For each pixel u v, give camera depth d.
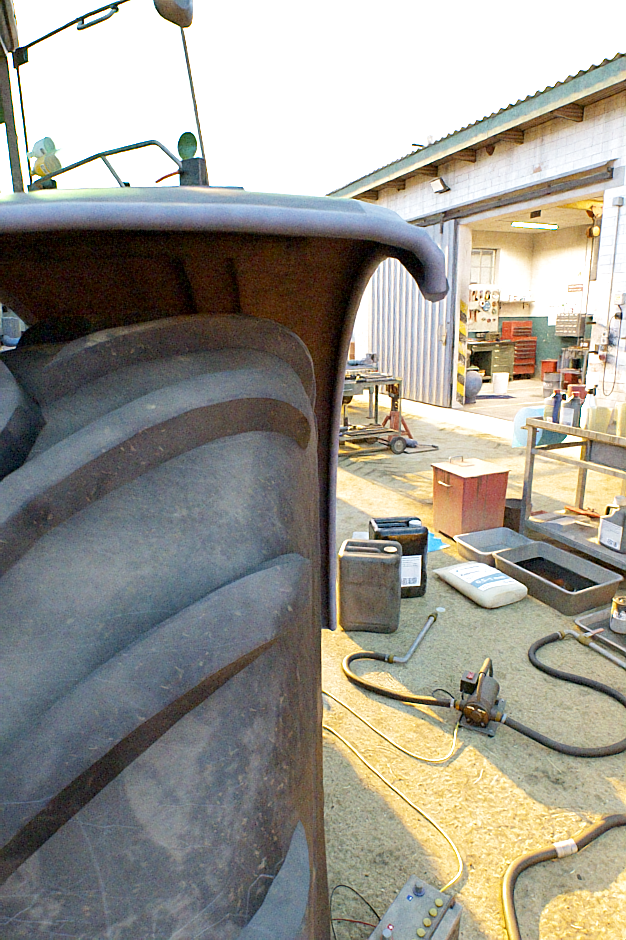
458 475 3.518
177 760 0.343
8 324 2.023
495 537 3.613
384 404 9.661
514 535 3.543
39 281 1.036
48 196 0.506
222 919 0.321
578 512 3.513
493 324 12.902
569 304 12.142
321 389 1.496
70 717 0.315
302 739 0.431
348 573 2.572
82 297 1.124
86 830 0.322
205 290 1.153
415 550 2.879
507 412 8.652
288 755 0.396
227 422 0.501
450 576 3.048
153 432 0.454
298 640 0.457
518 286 12.974
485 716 1.956
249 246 0.893
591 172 6.189
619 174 5.878
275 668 0.407
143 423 0.448
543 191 6.745
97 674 0.327
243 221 0.439
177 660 0.337
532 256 12.921
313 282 1.110
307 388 0.805
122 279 1.075
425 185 8.996
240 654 0.352
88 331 0.663
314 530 1.281
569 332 11.973
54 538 0.414
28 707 0.349
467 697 2.151
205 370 0.597
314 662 1.385
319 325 1.281
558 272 12.297
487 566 3.123
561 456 3.219
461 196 8.243
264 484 0.488
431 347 9.258
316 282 1.110
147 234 0.890
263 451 0.516
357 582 2.575
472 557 3.353
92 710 0.317
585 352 9.223
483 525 3.635
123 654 0.334
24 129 2.973
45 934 0.303
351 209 0.506
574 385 3.437
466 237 8.468
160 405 0.466
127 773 0.336
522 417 3.649
